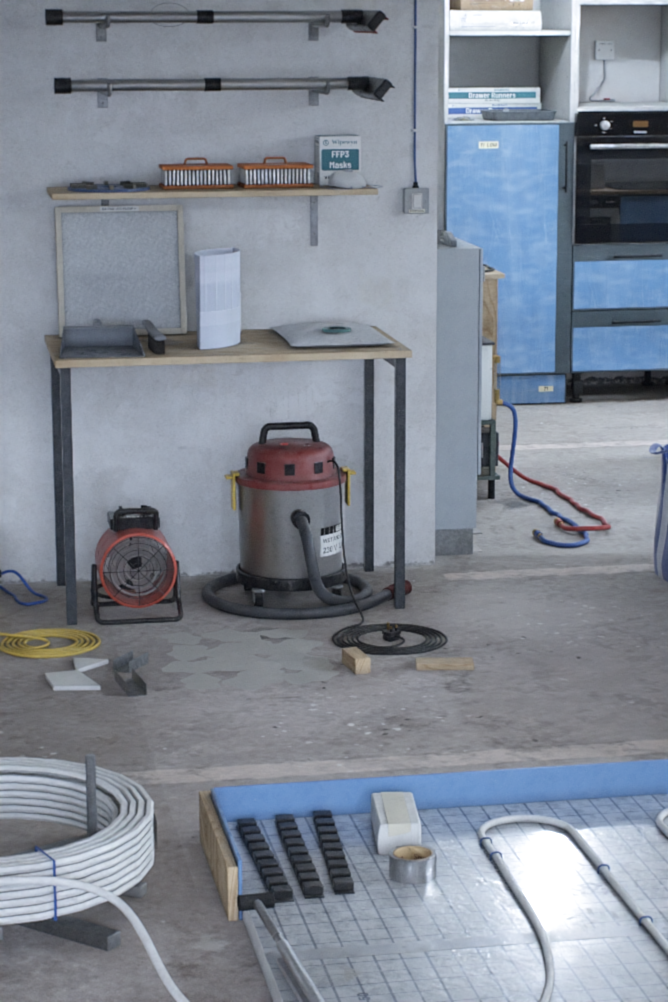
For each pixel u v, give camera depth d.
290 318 7.336
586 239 10.457
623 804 5.151
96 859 4.413
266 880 4.665
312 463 6.972
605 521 8.148
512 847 4.888
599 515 8.244
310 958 4.317
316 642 6.656
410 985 4.198
